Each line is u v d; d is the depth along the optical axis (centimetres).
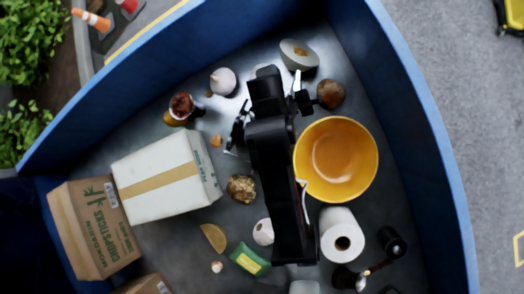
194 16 51.2
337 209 62.7
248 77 78.5
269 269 79.7
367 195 70.8
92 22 171.9
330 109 71.2
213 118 82.1
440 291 54.2
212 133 82.4
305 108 47.8
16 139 147.7
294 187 33.7
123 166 78.0
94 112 70.6
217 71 73.8
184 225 87.2
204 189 70.2
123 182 78.4
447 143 36.8
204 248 85.6
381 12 38.6
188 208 71.8
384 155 69.0
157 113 87.9
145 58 58.3
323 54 72.2
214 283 85.5
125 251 85.7
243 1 53.1
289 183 33.2
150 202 75.6
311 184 68.9
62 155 87.7
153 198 75.1
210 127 82.5
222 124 81.4
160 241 90.7
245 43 76.1
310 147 71.9
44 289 64.9
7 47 150.7
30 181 79.7
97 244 73.8
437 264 53.3
